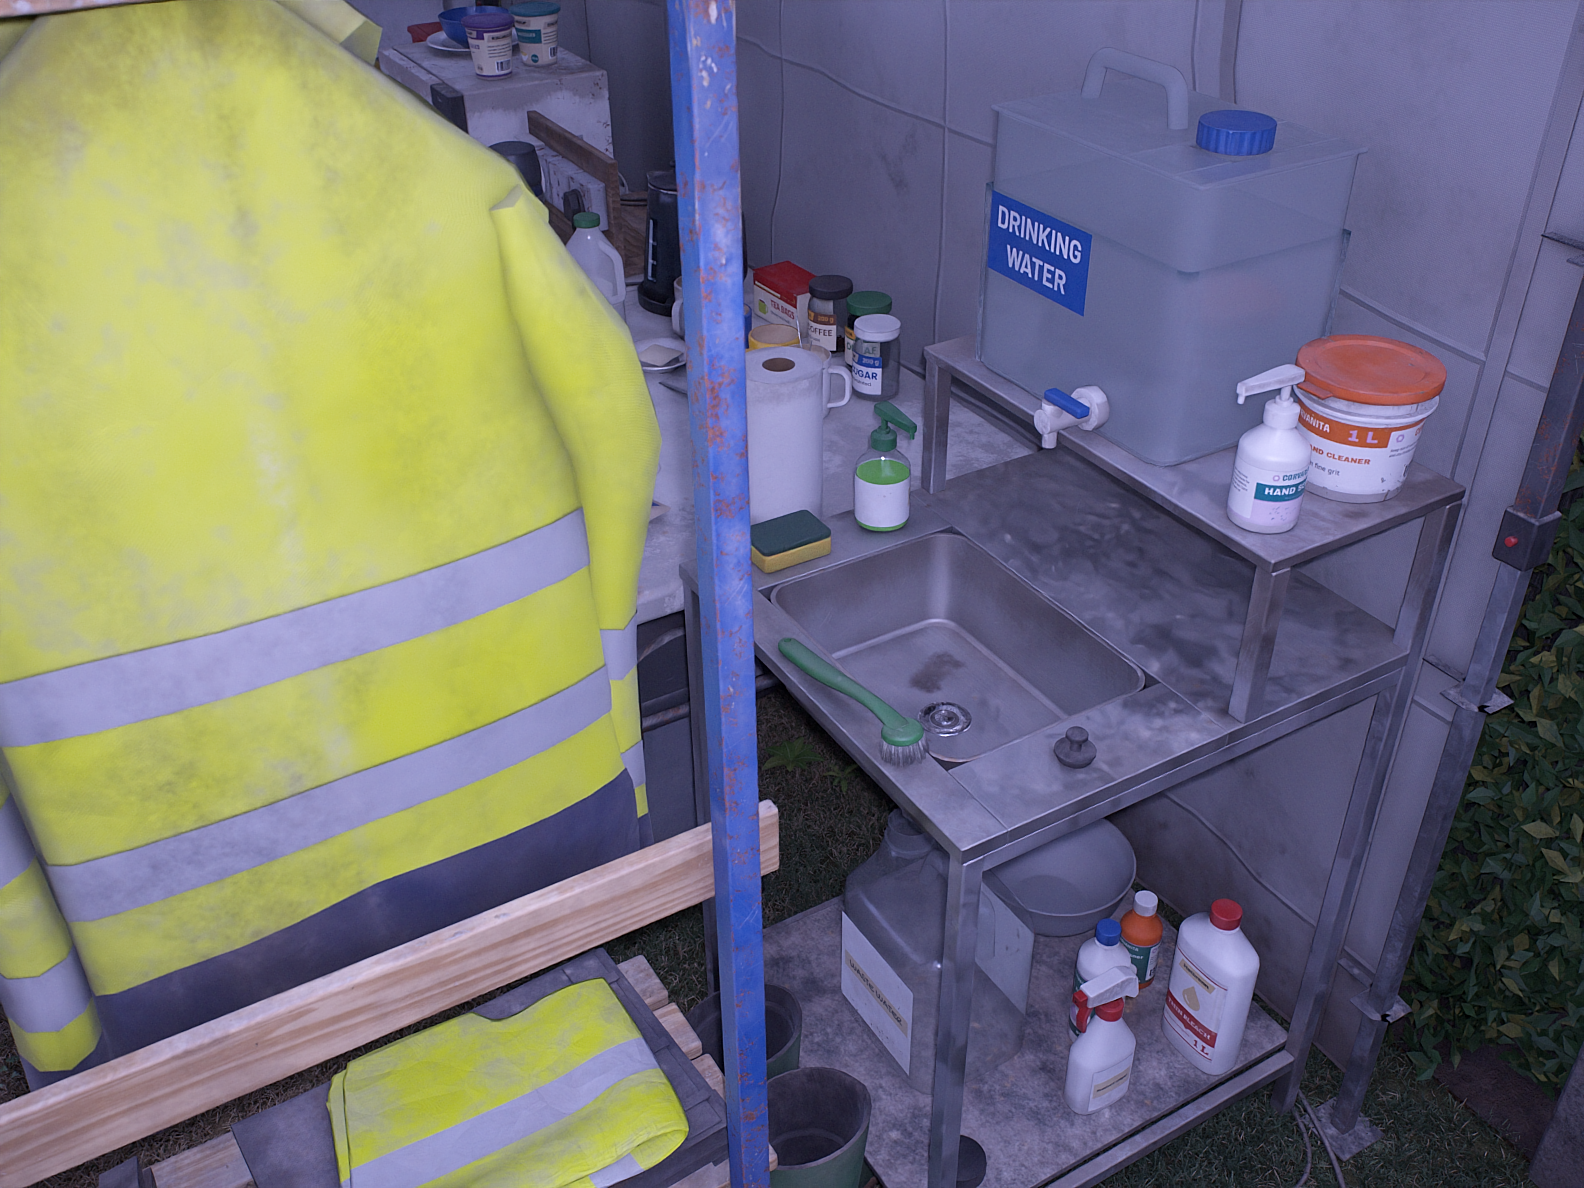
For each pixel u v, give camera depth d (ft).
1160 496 4.956
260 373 2.846
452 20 10.176
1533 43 4.517
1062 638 5.561
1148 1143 6.177
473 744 3.552
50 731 3.031
